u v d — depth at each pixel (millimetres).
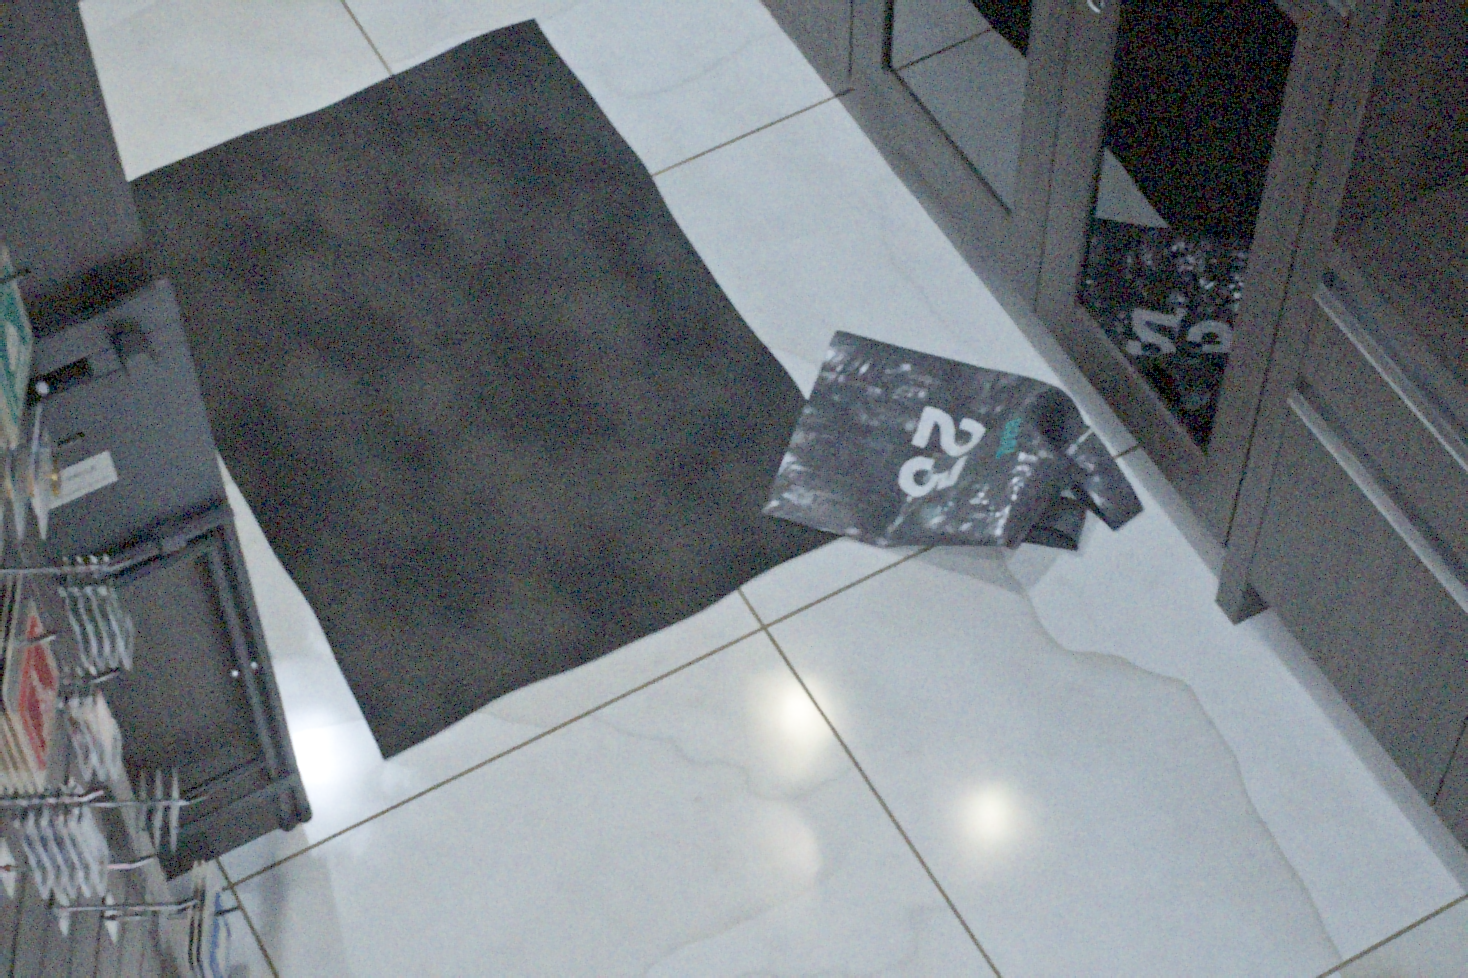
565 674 2955
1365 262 2448
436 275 3265
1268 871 2805
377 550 3046
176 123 3416
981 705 2922
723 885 2810
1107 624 2976
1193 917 2778
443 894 2811
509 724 2922
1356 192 2425
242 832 2827
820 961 2760
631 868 2823
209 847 2816
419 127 3398
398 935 2786
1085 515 3034
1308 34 2356
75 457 2238
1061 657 2954
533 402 3156
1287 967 2745
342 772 2894
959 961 2757
